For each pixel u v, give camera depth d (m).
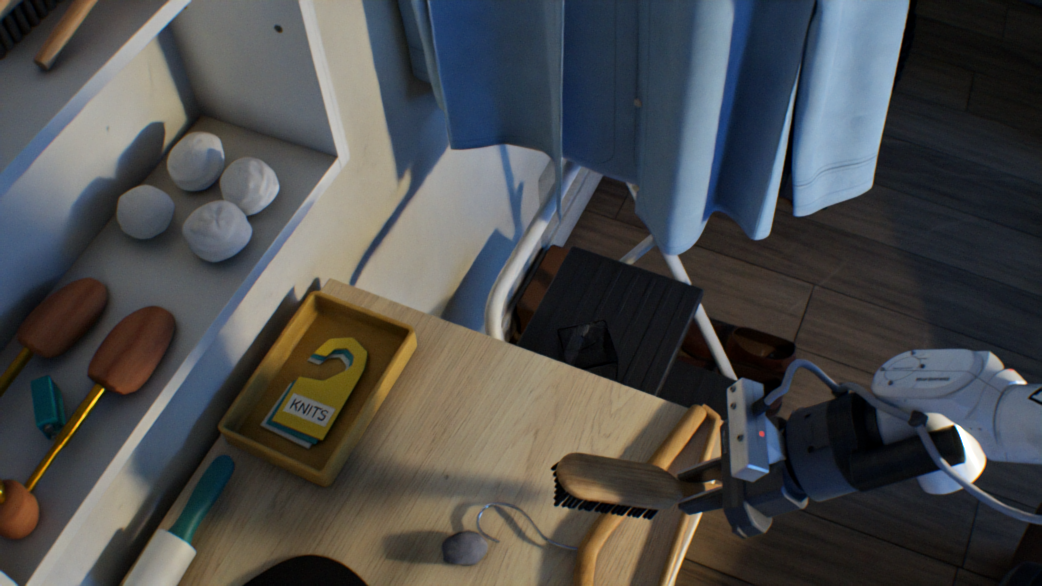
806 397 2.066
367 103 1.305
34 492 0.745
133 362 0.784
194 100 0.969
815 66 0.973
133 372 0.782
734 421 0.899
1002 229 2.300
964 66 2.646
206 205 0.857
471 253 1.837
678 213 1.210
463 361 1.235
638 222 2.368
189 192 0.924
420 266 1.642
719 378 1.840
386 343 1.249
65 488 0.746
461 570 1.076
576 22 1.181
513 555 1.083
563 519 1.105
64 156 0.828
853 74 1.064
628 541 1.085
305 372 1.230
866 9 0.994
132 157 0.911
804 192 1.177
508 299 2.126
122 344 0.790
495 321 1.303
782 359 2.035
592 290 1.687
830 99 1.086
